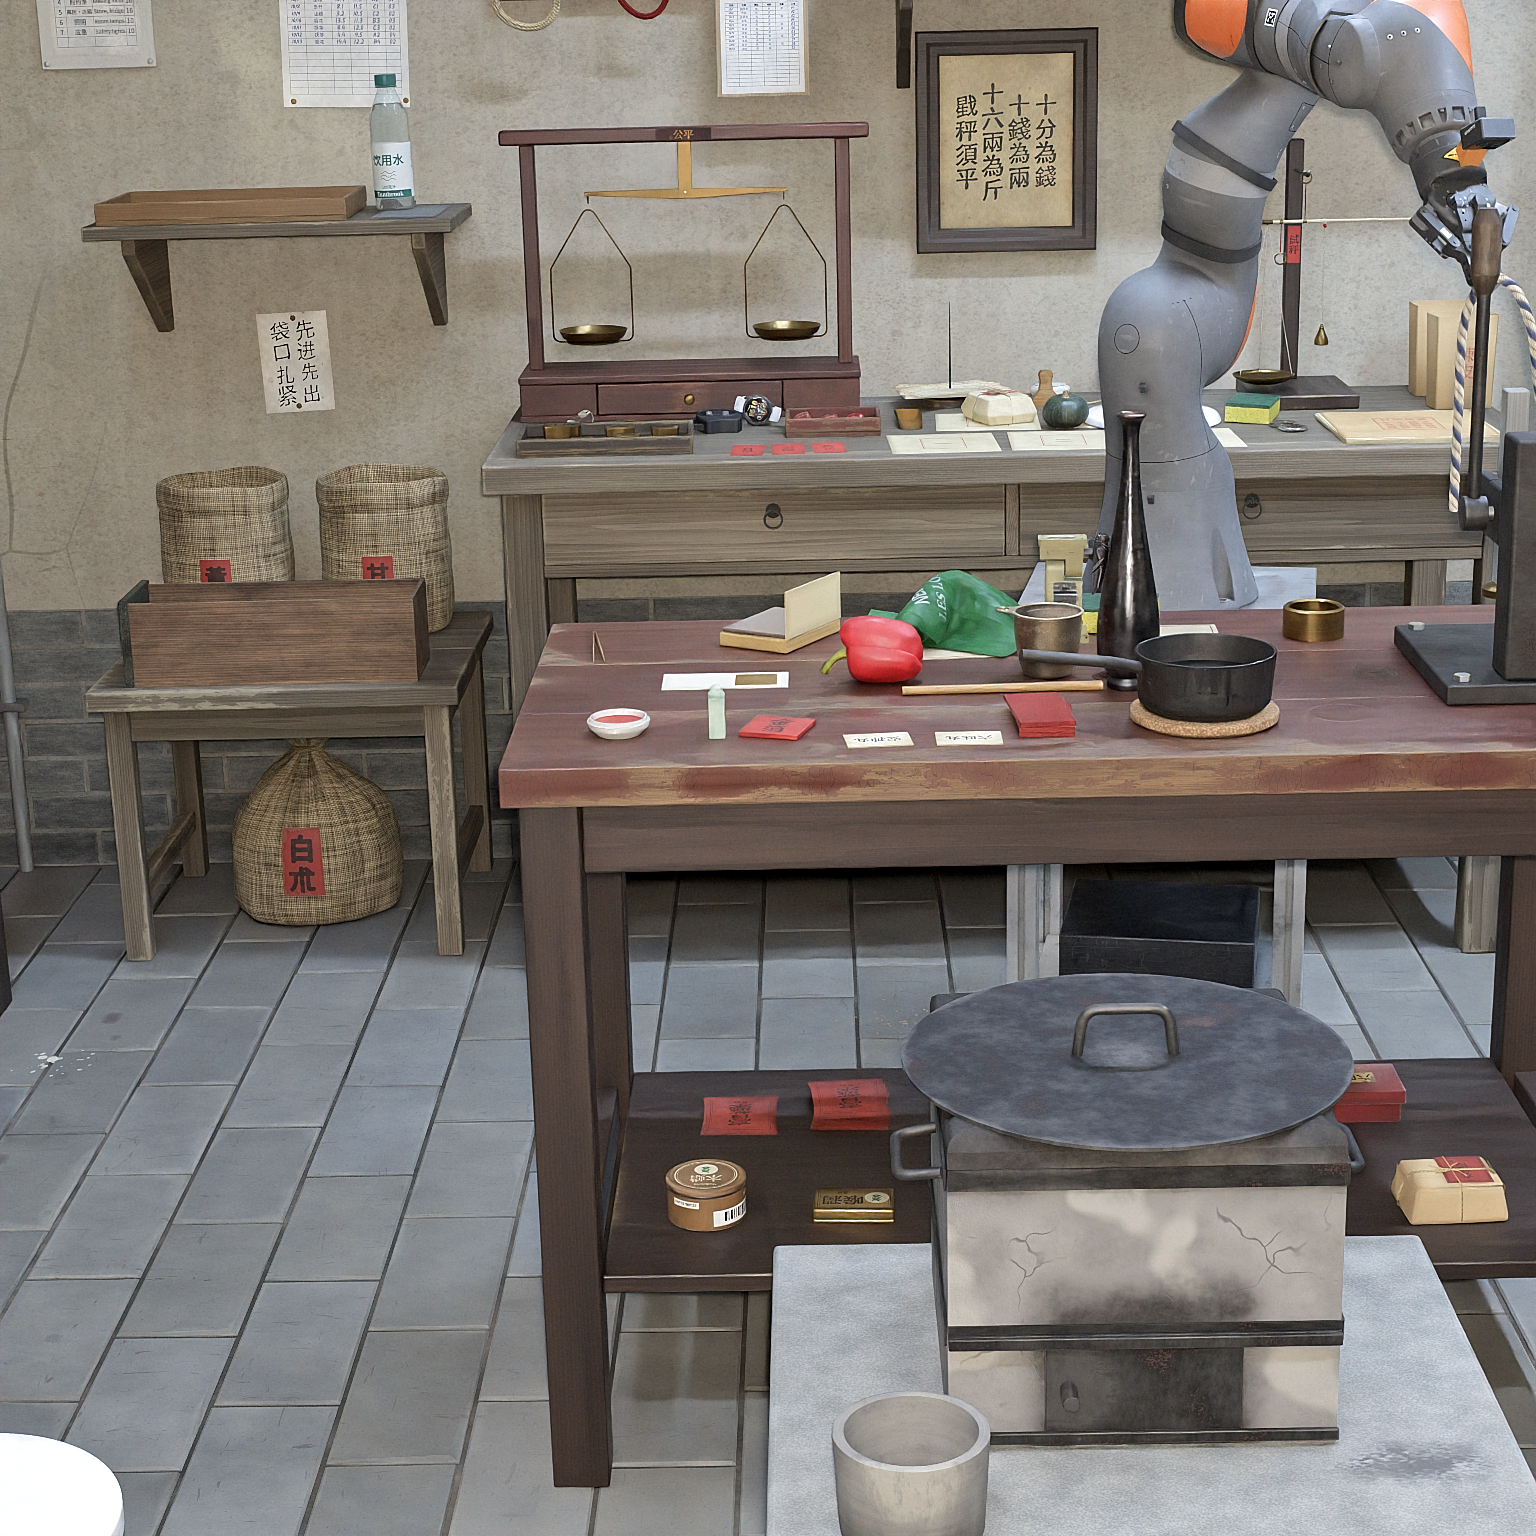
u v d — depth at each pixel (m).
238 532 4.508
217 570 4.515
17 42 4.501
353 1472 2.923
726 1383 3.086
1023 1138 2.102
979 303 4.603
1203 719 2.684
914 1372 2.300
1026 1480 2.134
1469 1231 2.874
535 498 4.132
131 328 4.636
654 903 4.651
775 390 4.444
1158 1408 2.163
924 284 4.595
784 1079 3.307
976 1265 2.137
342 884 4.537
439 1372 3.125
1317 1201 2.116
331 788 4.551
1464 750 2.619
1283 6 3.200
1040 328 4.614
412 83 4.512
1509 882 3.221
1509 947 3.232
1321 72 3.036
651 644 3.098
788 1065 3.963
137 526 4.735
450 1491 2.884
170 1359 3.169
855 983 4.279
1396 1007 4.117
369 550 4.506
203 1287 3.340
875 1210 2.922
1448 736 2.665
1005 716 2.773
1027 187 4.539
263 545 4.535
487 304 4.615
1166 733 2.692
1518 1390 3.026
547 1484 2.891
